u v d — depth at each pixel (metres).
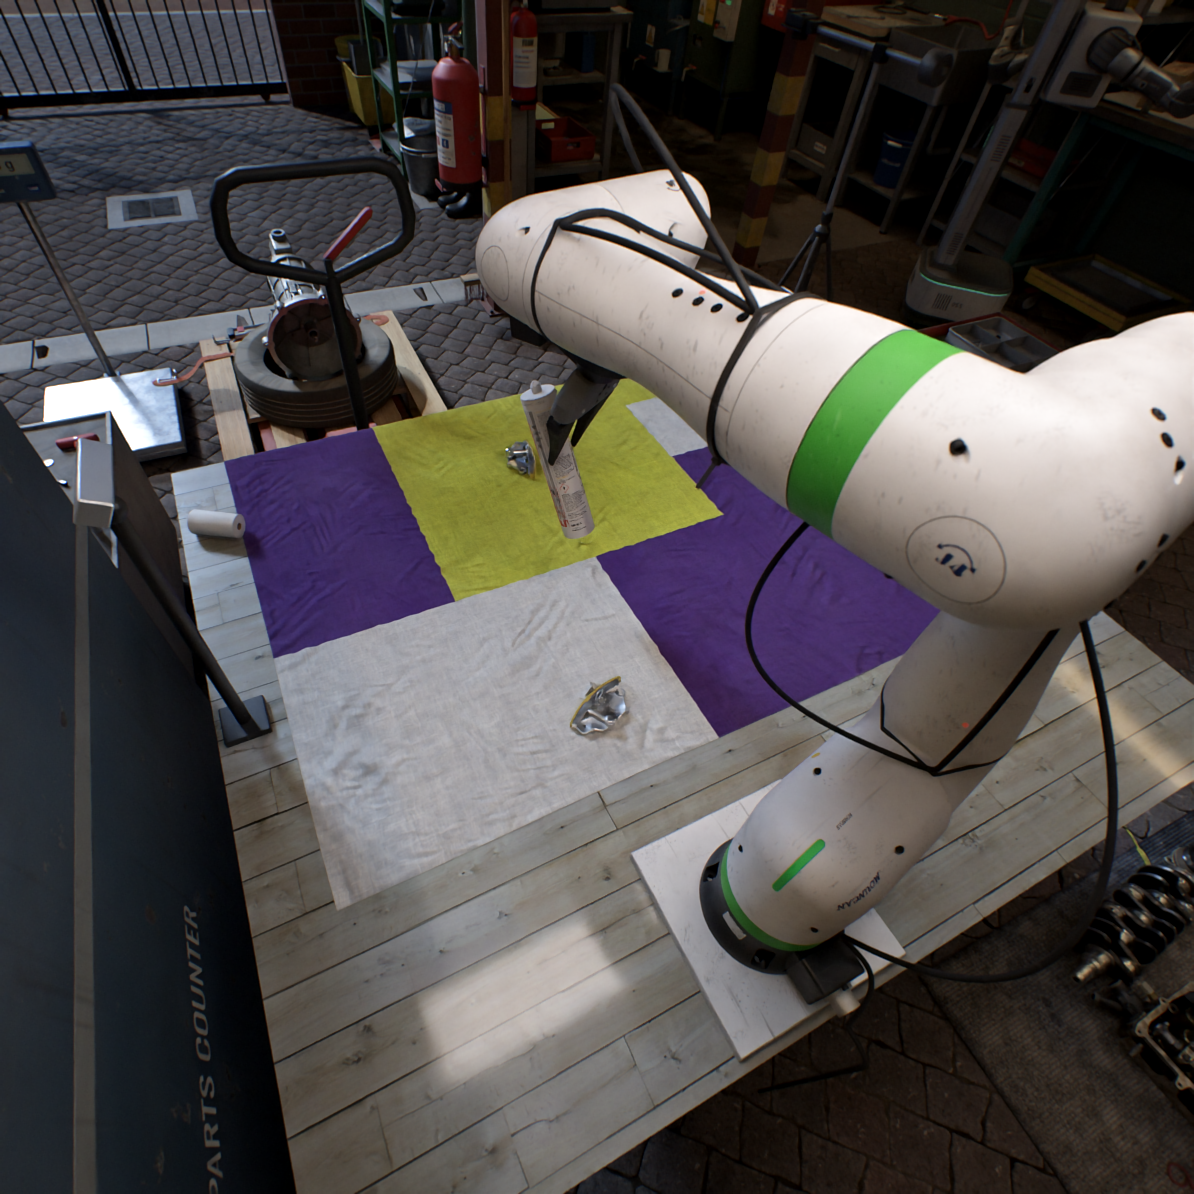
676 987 0.743
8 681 0.584
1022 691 0.571
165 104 4.998
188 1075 0.689
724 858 0.748
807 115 4.693
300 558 1.120
